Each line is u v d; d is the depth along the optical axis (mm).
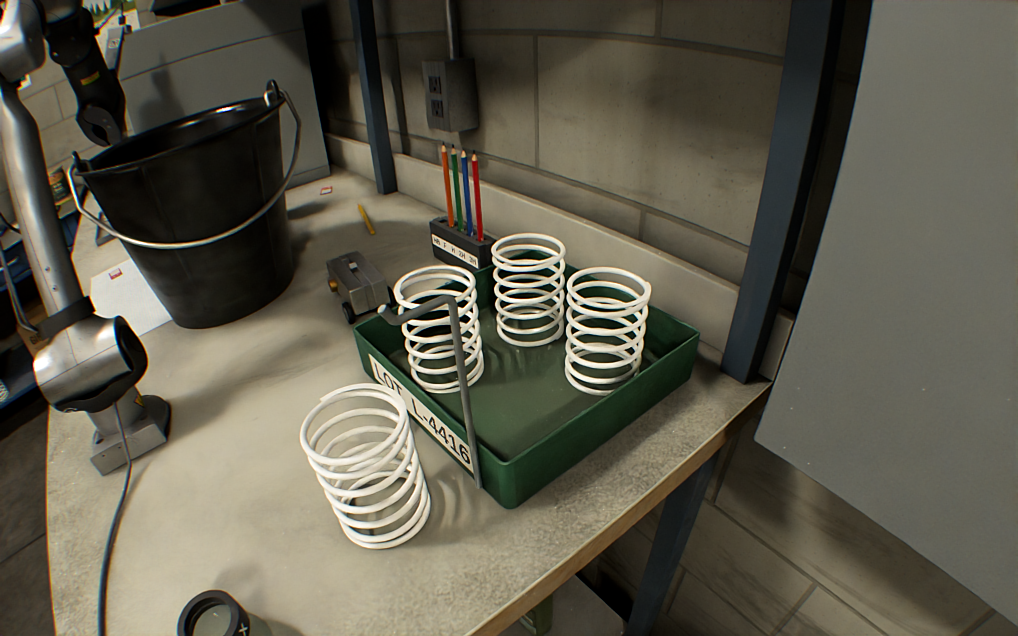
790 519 651
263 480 442
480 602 359
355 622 345
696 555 864
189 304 603
